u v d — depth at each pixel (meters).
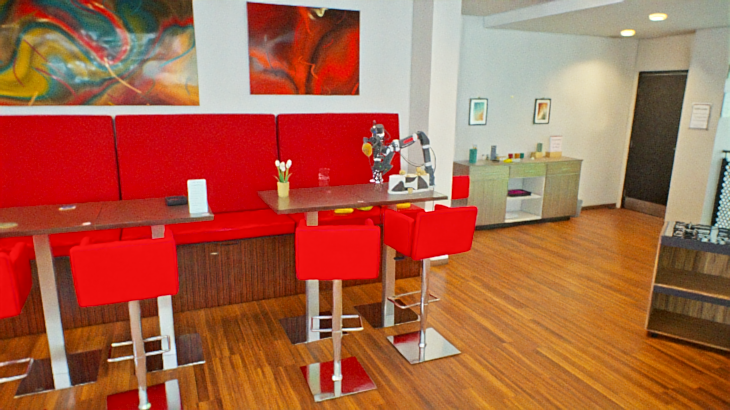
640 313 4.165
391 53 4.956
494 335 3.758
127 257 2.419
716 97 6.125
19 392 2.970
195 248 4.008
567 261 5.427
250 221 4.186
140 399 2.828
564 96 7.149
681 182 6.623
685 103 6.487
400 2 4.874
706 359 3.455
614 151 7.787
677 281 3.710
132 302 2.679
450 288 4.644
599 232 6.571
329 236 2.691
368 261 2.772
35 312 3.654
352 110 4.929
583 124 7.410
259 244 4.212
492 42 6.479
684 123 6.521
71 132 3.929
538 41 6.759
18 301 2.297
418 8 4.840
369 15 4.781
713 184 6.364
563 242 6.113
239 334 3.726
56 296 3.056
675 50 6.956
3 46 3.687
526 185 7.111
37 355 3.401
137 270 2.461
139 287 2.499
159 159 4.194
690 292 3.547
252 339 3.654
